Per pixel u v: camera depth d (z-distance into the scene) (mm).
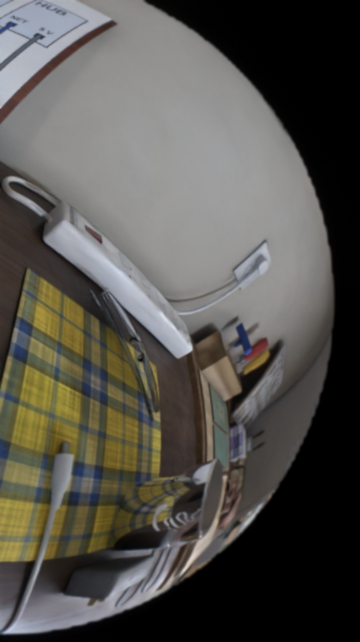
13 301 190
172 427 240
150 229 357
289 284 289
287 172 135
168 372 297
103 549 109
